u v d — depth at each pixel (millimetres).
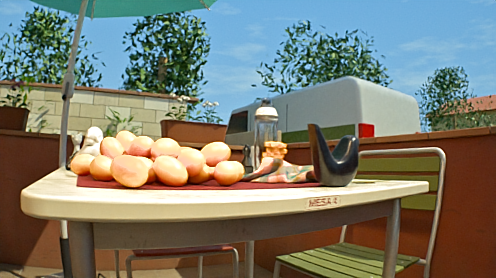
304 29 7611
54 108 3804
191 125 2250
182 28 6435
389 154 1199
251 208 372
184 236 393
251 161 1227
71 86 1355
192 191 425
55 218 254
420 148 1066
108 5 2313
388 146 1333
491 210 835
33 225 1583
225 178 502
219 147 530
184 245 391
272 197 392
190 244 396
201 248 1140
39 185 318
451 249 967
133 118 4410
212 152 527
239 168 594
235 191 453
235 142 3263
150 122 4543
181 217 325
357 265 913
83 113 4029
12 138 1557
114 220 287
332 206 444
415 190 586
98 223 335
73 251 309
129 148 493
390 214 640
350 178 560
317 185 574
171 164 450
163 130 2204
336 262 966
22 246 1517
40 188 292
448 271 955
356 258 992
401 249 1195
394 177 1141
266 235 460
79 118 3995
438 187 951
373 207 604
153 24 6604
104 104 4198
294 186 546
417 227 1140
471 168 942
